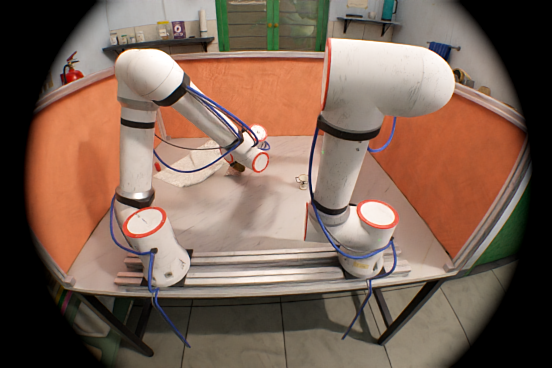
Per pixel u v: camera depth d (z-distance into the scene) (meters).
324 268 0.712
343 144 0.407
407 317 0.964
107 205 0.965
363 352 1.187
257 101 1.492
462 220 0.729
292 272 0.700
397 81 0.305
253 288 0.692
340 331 1.293
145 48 1.854
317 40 1.979
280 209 0.997
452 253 0.774
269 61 1.351
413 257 0.787
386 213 0.612
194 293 0.674
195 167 1.243
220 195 1.074
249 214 0.969
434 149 0.863
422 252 0.804
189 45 1.887
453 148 0.762
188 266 0.695
